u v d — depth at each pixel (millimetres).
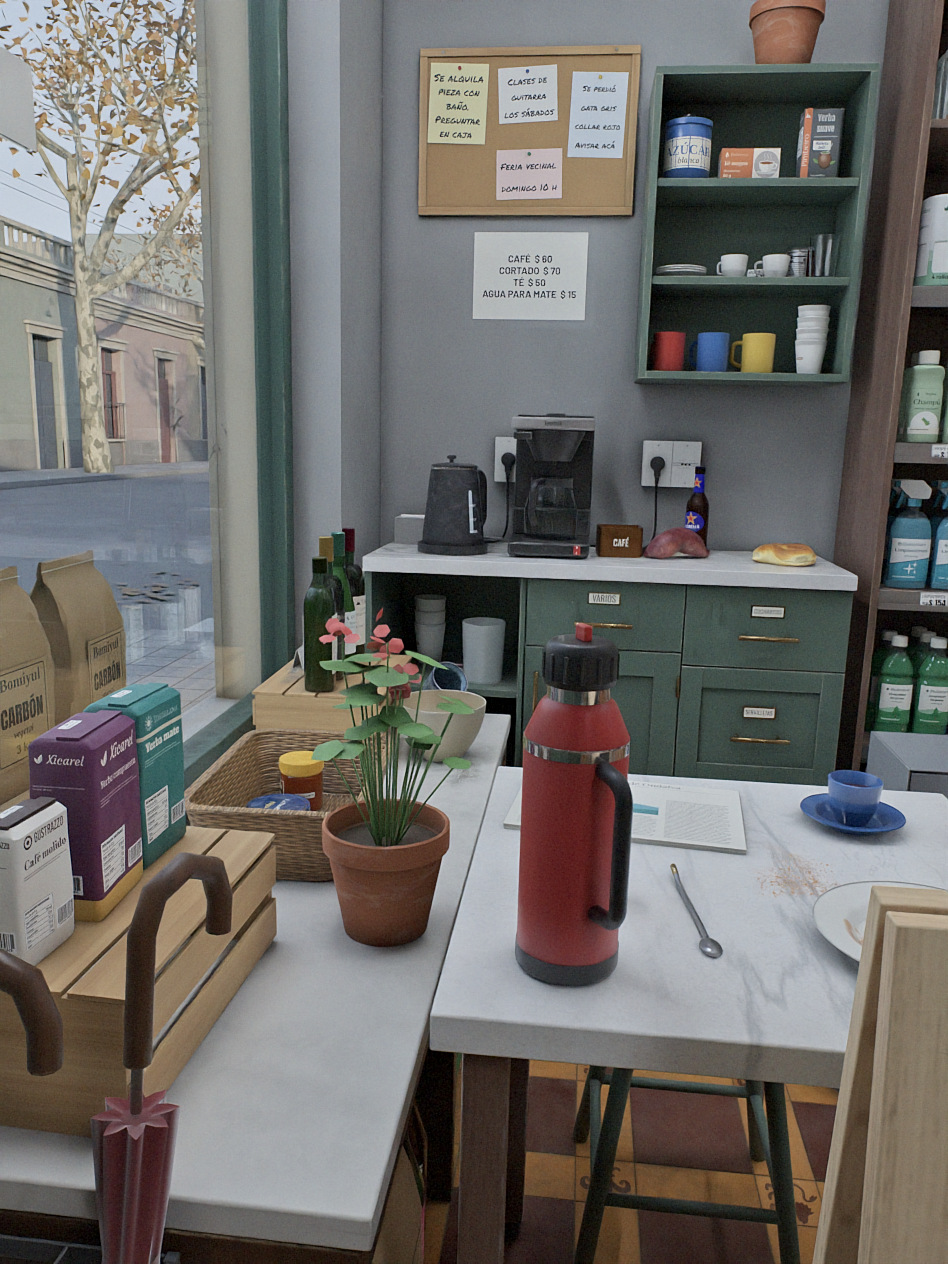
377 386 2606
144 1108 803
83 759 966
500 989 829
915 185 2078
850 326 2284
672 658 2287
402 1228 1109
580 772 793
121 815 1037
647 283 2316
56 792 976
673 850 1121
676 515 2633
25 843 888
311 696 1901
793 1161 1651
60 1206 854
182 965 979
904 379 2254
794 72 2194
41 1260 852
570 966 828
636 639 2288
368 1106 958
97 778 976
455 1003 807
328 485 2270
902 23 2222
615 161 2466
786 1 2170
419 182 2524
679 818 1199
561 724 798
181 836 1210
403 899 1235
